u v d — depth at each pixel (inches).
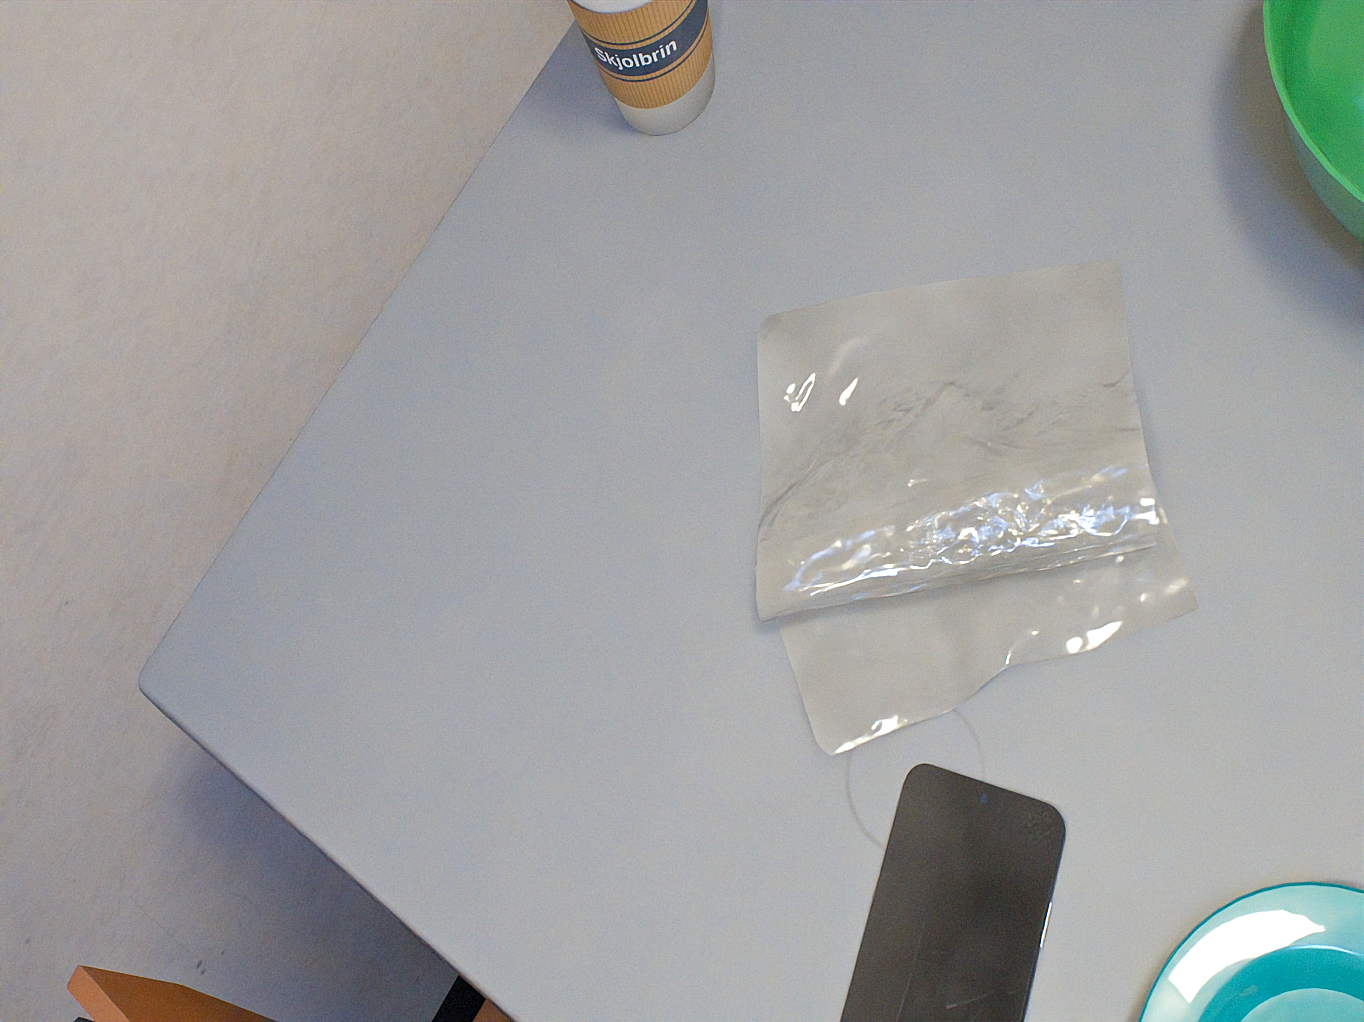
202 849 41.90
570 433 32.52
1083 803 26.99
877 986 26.21
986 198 32.45
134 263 33.60
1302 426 28.82
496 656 30.82
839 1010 26.55
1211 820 26.38
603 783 29.21
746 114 34.83
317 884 46.76
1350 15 31.03
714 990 27.18
